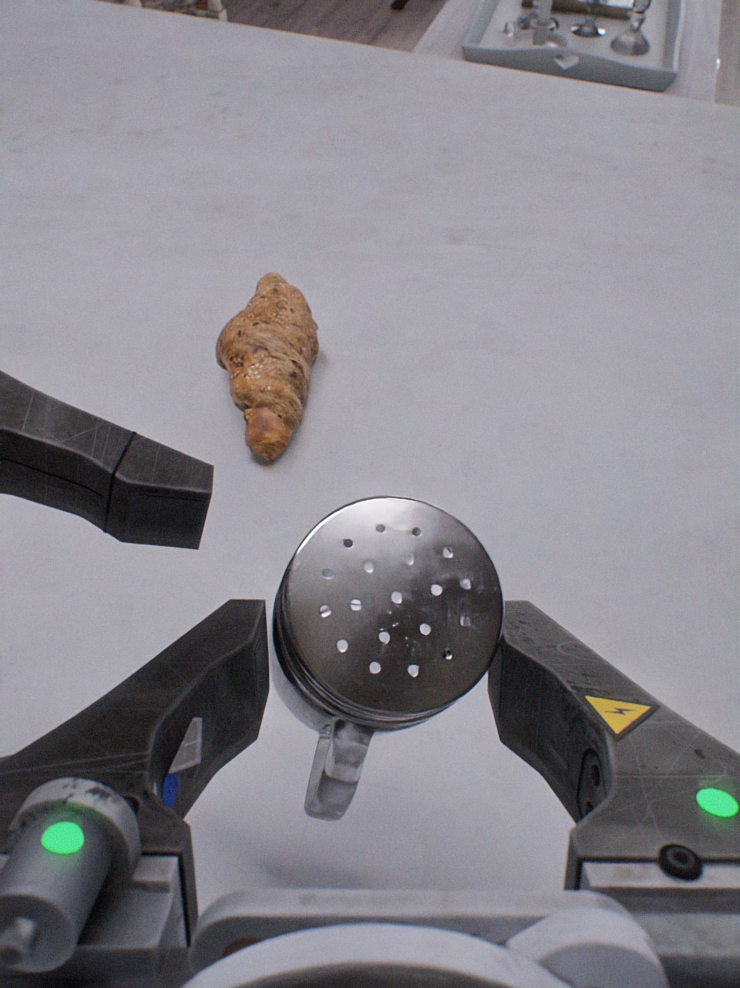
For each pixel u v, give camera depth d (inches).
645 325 20.23
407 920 3.02
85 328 19.99
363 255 22.18
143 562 15.34
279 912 3.02
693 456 17.27
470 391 18.57
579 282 21.42
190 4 99.65
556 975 2.86
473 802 12.42
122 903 3.71
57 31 32.49
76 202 23.89
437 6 115.25
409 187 24.60
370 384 18.71
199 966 3.12
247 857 11.87
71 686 13.65
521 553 15.55
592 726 5.06
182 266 21.77
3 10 33.96
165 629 14.39
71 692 13.58
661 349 19.62
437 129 27.13
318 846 11.98
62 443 6.70
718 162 25.77
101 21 33.23
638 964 2.86
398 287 21.21
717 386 18.75
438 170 25.30
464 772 12.73
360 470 16.94
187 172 25.11
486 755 12.91
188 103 28.29
